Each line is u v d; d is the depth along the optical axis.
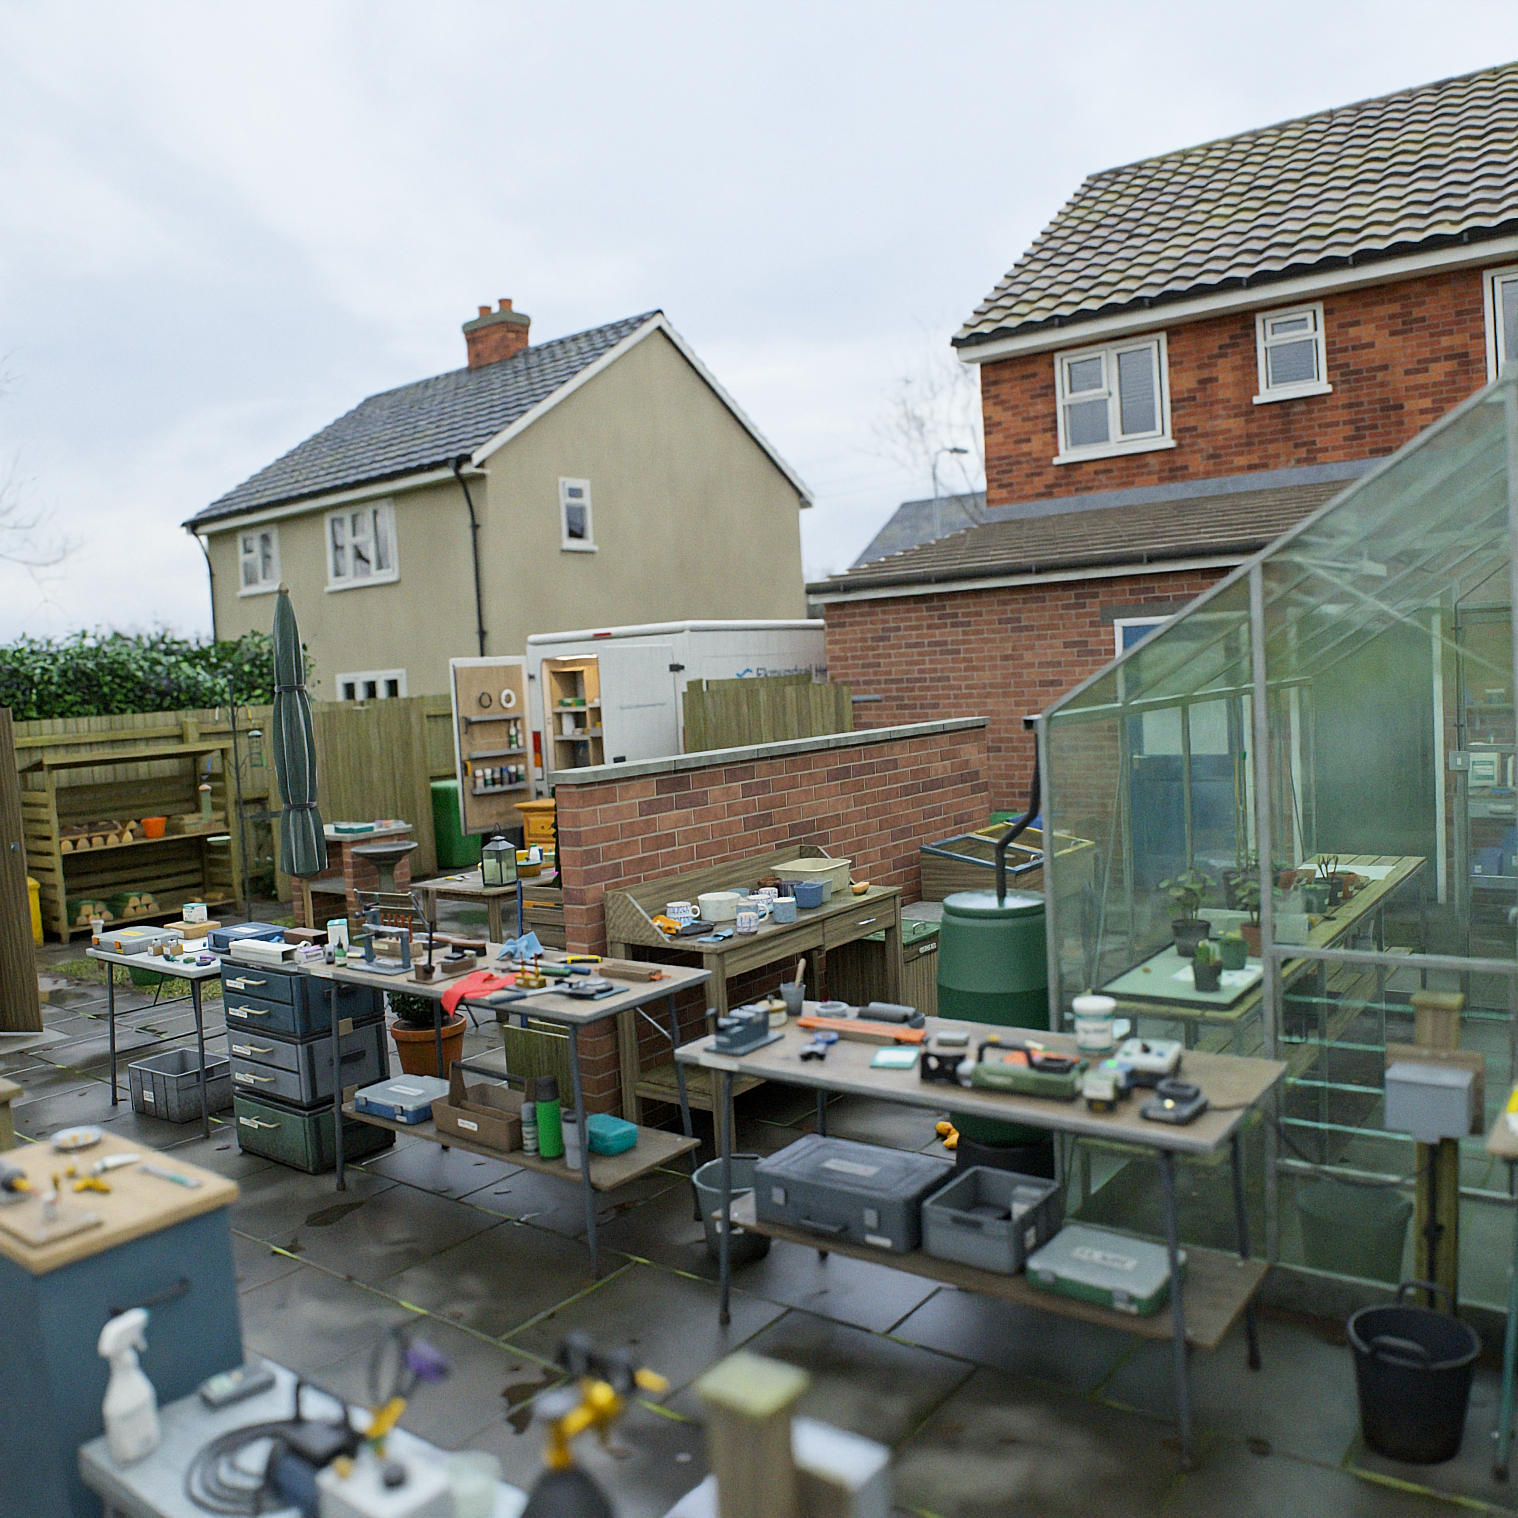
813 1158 3.636
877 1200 3.347
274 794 11.220
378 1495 1.739
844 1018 3.804
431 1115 4.604
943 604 10.784
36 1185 2.555
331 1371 3.434
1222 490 12.479
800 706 9.535
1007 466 13.865
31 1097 6.037
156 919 11.038
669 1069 5.042
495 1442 3.068
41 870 10.432
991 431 13.943
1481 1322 3.153
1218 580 9.373
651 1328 3.598
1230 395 12.358
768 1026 3.631
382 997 5.145
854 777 6.436
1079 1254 3.117
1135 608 9.775
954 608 10.725
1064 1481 2.789
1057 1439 2.949
